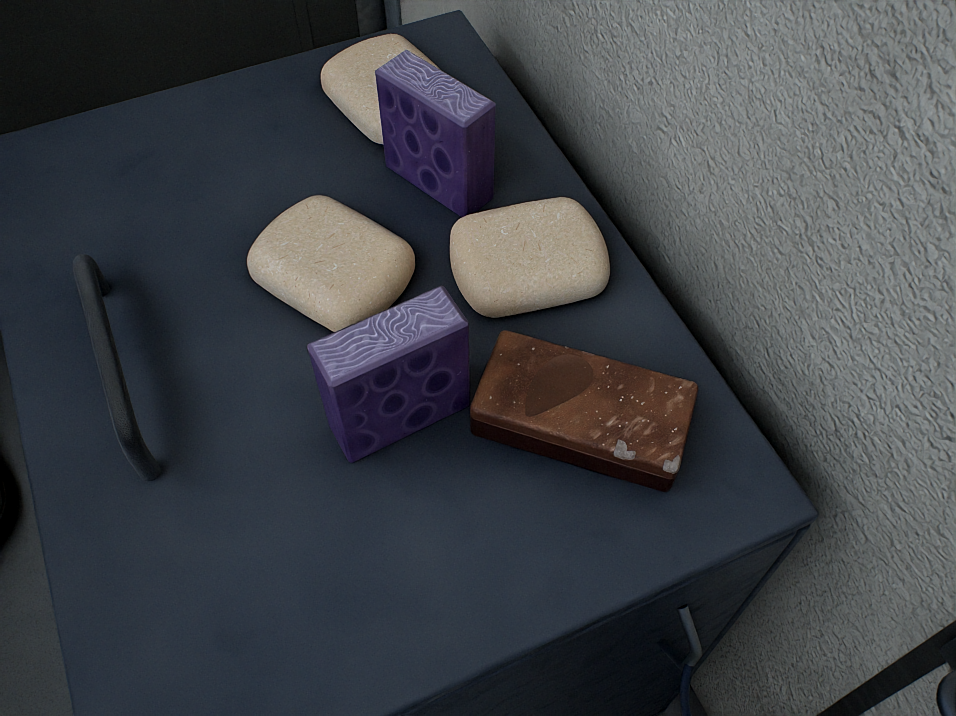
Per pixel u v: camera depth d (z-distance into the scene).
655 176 0.513
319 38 0.915
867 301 0.379
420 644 0.379
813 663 0.541
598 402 0.417
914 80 0.315
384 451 0.430
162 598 0.390
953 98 0.302
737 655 0.648
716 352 0.518
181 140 0.549
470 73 0.586
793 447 0.476
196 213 0.516
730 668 0.669
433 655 0.377
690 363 0.460
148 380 0.452
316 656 0.376
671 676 0.613
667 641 0.487
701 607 0.465
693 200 0.483
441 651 0.378
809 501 0.418
